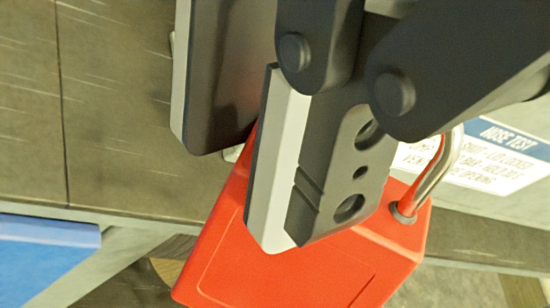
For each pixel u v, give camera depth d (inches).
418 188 5.16
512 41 2.50
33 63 16.75
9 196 14.77
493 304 93.30
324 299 5.80
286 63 3.68
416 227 5.39
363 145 4.23
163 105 19.05
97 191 16.30
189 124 5.27
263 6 4.93
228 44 4.97
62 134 16.38
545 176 25.57
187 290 6.22
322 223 4.46
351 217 4.64
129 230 19.60
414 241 5.28
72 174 16.05
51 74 16.96
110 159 16.98
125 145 17.50
